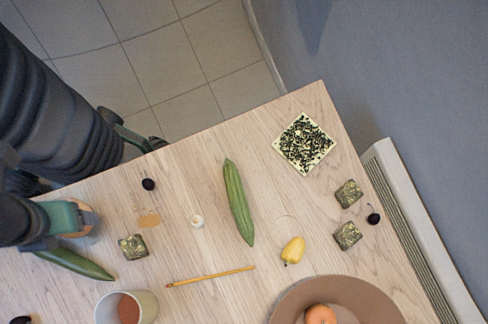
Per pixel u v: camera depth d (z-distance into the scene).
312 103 0.628
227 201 0.610
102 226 0.602
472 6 0.530
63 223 0.417
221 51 1.410
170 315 0.592
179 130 1.381
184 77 1.398
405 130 0.719
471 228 0.659
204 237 0.604
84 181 0.608
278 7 1.111
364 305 0.565
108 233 0.601
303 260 0.604
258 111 0.624
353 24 0.761
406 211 0.742
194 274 0.598
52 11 1.402
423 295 0.603
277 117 0.624
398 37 0.649
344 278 0.533
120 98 1.386
